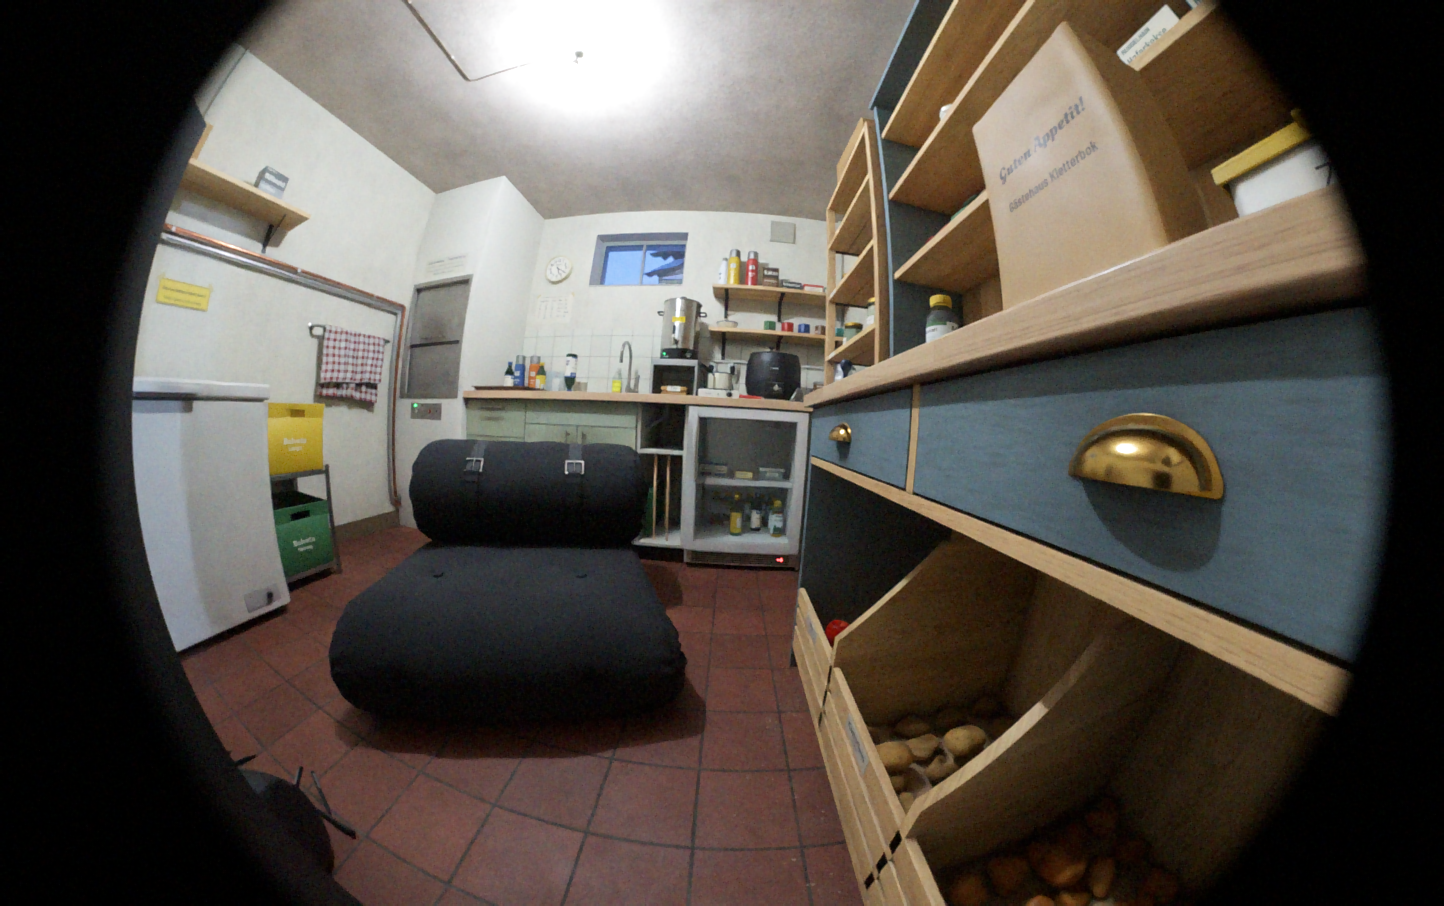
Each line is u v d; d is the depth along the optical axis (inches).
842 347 53.97
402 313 61.98
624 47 33.80
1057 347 6.90
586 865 12.39
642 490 49.95
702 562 70.97
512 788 17.00
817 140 57.29
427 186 57.59
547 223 87.15
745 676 37.47
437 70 26.88
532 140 52.85
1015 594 24.17
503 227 68.80
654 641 28.67
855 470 23.91
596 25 28.42
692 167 68.84
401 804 10.95
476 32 22.90
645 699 27.20
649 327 90.25
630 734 26.39
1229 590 2.28
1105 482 5.66
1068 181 5.98
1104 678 9.07
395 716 18.72
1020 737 9.01
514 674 22.21
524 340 88.80
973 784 9.10
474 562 34.05
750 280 84.44
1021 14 8.62
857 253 62.60
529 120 46.72
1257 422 2.08
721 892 11.90
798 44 33.92
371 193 42.03
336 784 8.87
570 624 26.63
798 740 27.19
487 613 24.29
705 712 30.83
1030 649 22.84
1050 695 9.44
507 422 68.12
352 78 18.54
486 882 8.51
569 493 43.96
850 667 23.97
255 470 20.03
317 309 37.89
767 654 42.31
